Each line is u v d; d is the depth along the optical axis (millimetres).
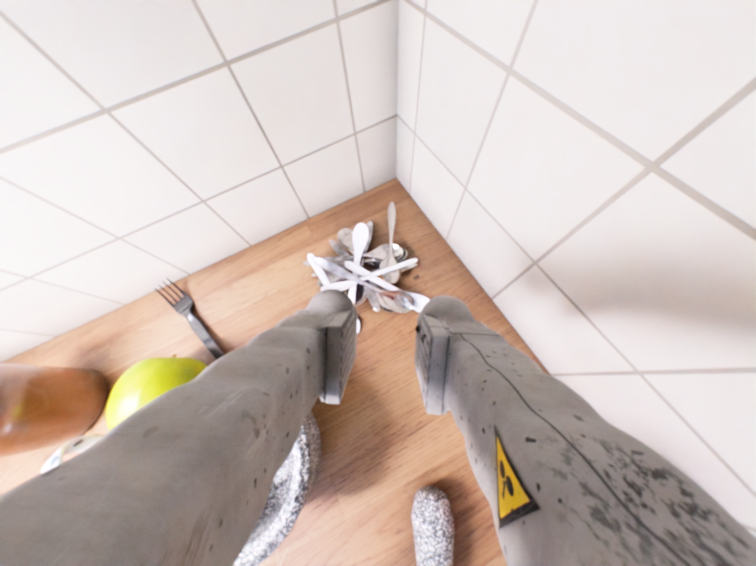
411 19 222
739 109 93
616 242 152
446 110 234
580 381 240
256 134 263
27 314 317
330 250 378
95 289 332
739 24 86
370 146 343
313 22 211
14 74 166
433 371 88
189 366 267
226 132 249
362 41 238
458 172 261
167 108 214
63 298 321
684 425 168
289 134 279
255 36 202
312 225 400
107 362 345
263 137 269
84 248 281
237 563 173
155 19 173
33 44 160
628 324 170
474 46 178
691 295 131
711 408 148
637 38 108
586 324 202
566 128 148
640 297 155
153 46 183
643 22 104
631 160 128
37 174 212
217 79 213
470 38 178
